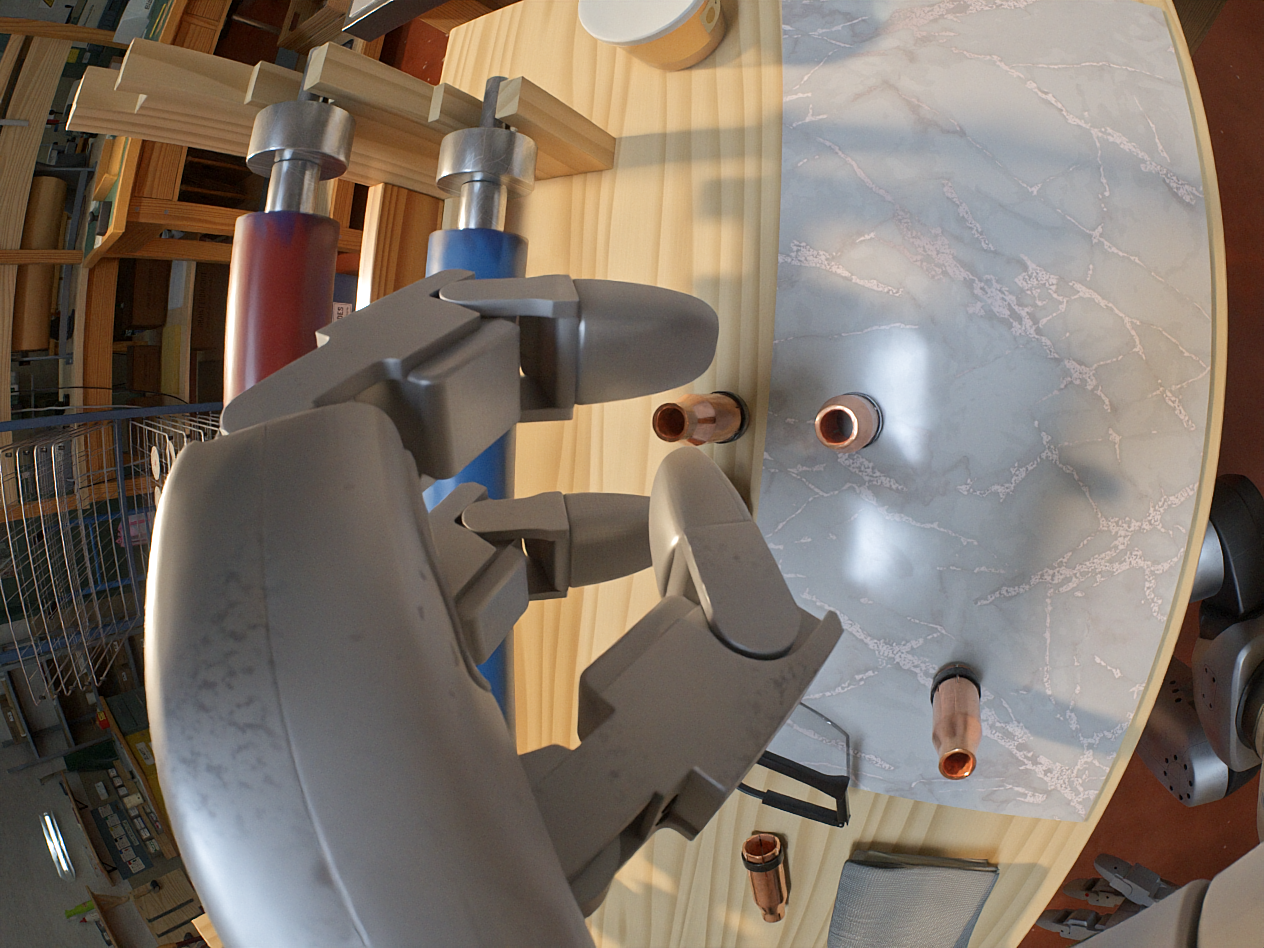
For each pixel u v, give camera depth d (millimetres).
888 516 269
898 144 240
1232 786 258
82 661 2488
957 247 236
